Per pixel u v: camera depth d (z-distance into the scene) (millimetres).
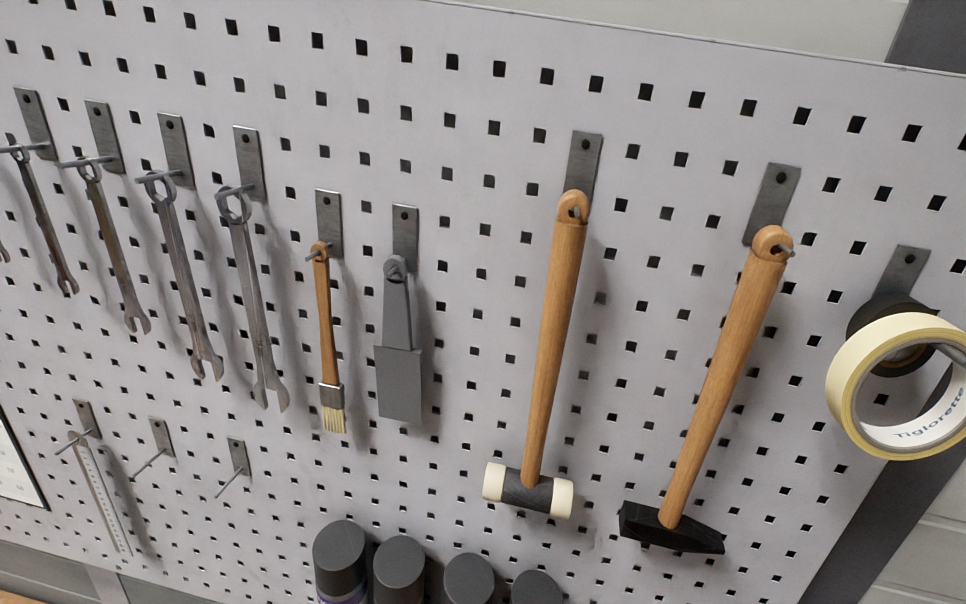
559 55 344
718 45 324
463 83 364
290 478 605
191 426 596
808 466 457
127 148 441
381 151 398
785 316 397
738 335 366
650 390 452
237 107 404
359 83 378
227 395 560
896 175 338
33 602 947
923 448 345
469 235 417
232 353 529
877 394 412
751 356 418
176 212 462
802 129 336
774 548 510
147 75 407
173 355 547
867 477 450
